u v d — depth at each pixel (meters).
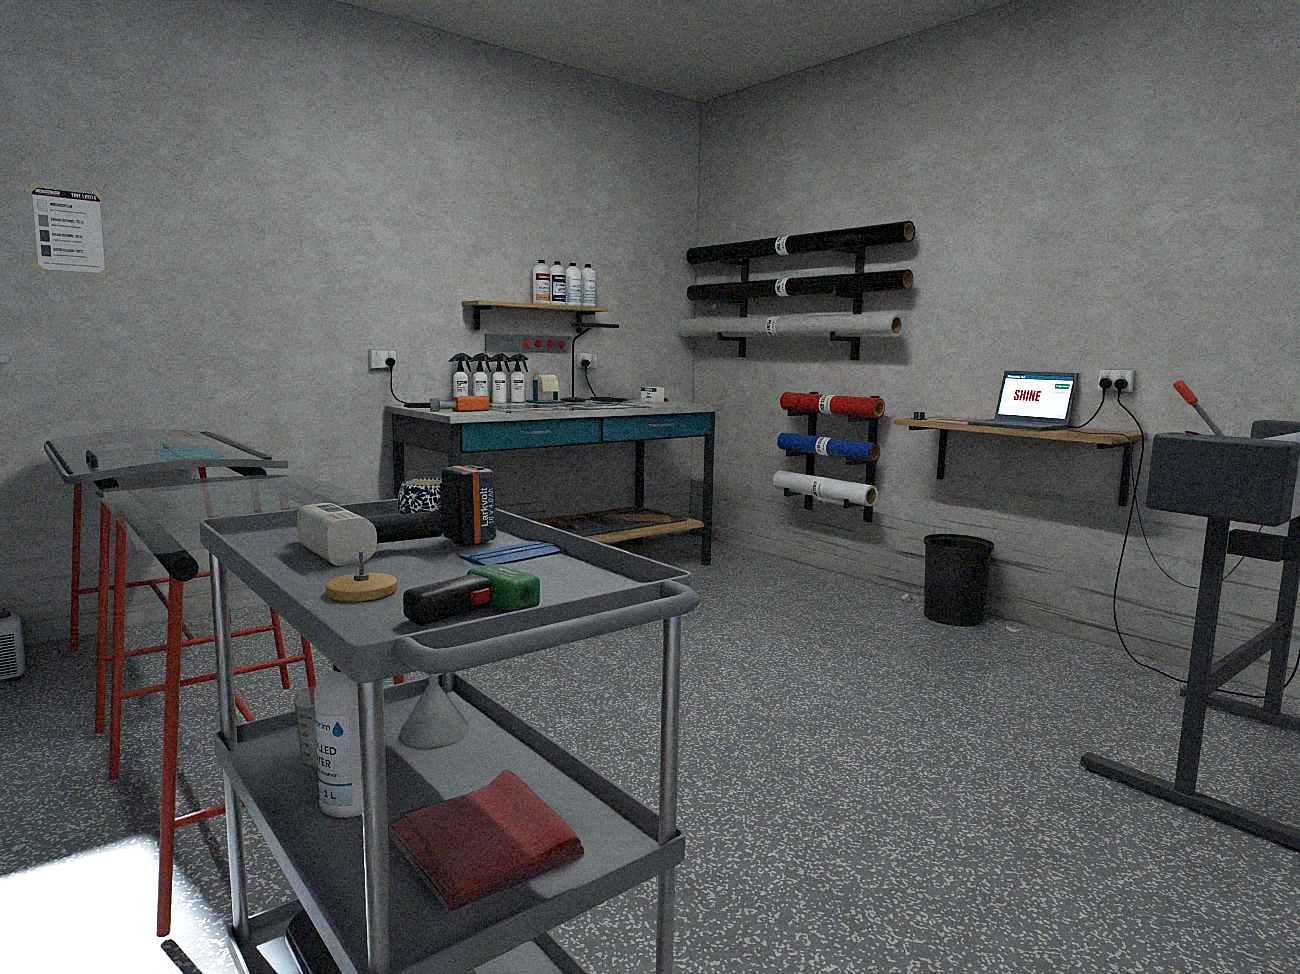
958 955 1.634
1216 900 1.815
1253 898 1.825
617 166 4.670
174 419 3.423
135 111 3.201
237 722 2.580
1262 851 2.000
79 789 2.179
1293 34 2.777
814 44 4.025
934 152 3.831
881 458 4.198
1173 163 3.083
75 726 2.533
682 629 3.518
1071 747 2.517
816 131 4.344
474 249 4.179
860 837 2.027
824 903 1.782
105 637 2.446
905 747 2.497
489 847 1.098
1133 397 3.256
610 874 1.043
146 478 3.386
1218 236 2.991
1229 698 2.806
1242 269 2.943
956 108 3.729
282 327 3.645
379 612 0.985
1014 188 3.554
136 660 3.066
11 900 1.743
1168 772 2.375
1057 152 3.403
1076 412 3.431
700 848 1.971
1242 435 2.985
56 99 3.043
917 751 2.473
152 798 2.142
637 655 3.209
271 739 1.437
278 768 1.339
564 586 1.107
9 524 3.117
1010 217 3.578
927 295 3.920
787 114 4.485
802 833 2.040
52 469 3.180
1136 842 2.028
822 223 4.363
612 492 4.952
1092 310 3.348
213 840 1.967
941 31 3.754
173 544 1.590
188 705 2.694
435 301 4.083
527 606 0.996
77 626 3.107
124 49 3.153
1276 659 2.662
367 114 3.758
